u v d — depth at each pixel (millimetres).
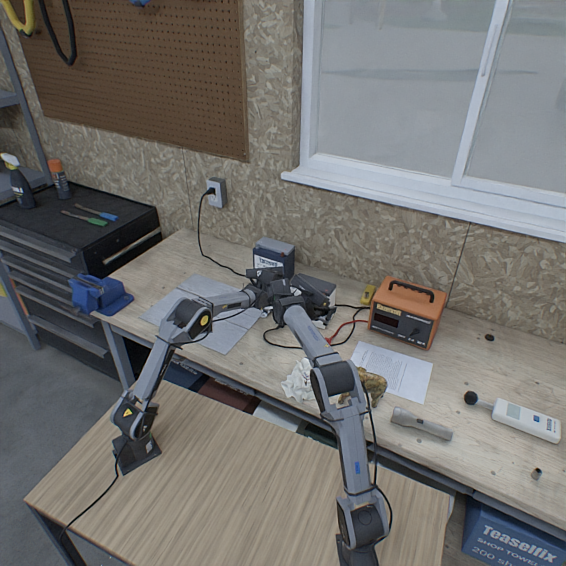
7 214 2059
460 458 1123
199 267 1824
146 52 1666
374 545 835
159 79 1695
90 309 1516
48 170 2392
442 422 1211
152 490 1005
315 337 917
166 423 1153
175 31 1552
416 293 1450
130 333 1666
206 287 1704
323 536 929
